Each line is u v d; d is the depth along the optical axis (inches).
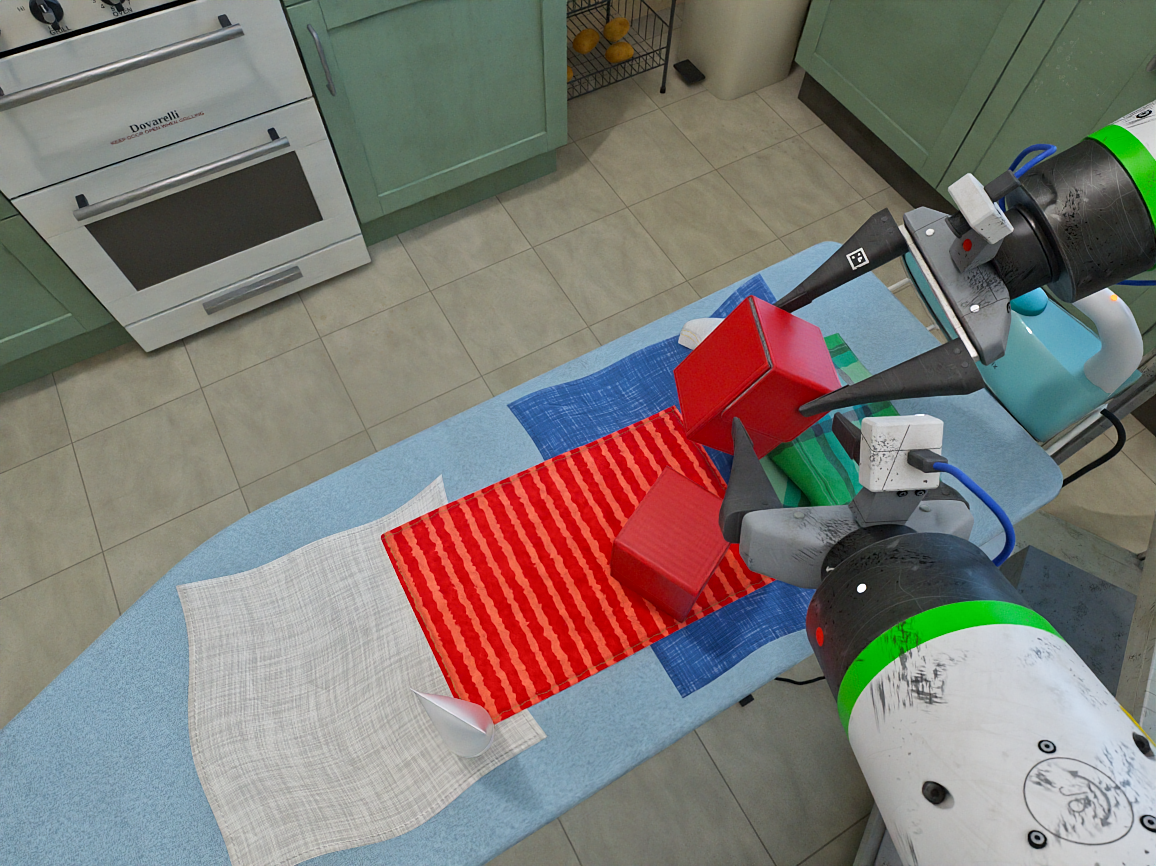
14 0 45.14
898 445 14.53
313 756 24.10
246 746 24.23
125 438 68.35
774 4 81.92
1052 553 57.67
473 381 71.59
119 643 25.77
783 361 22.18
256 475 66.69
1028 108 63.83
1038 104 62.91
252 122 58.36
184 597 26.53
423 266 78.29
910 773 11.08
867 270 23.64
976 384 20.46
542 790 23.71
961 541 14.18
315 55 57.53
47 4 45.58
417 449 29.44
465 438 29.69
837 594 14.14
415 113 66.60
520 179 83.22
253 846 22.88
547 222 81.38
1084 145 19.64
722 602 26.51
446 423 30.03
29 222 56.90
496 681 25.16
